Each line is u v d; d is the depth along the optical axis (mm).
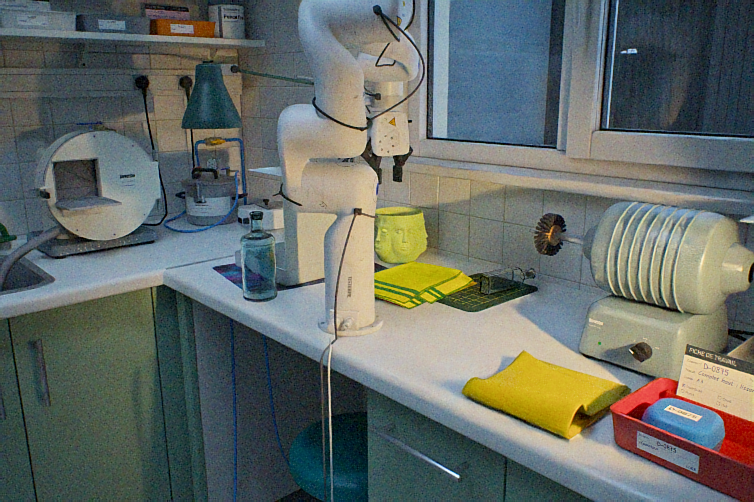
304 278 1501
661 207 1041
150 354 1675
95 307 1556
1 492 1485
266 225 2035
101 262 1699
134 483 1710
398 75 1402
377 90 1489
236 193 2136
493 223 1596
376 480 1145
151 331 1665
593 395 928
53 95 1899
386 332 1205
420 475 1052
